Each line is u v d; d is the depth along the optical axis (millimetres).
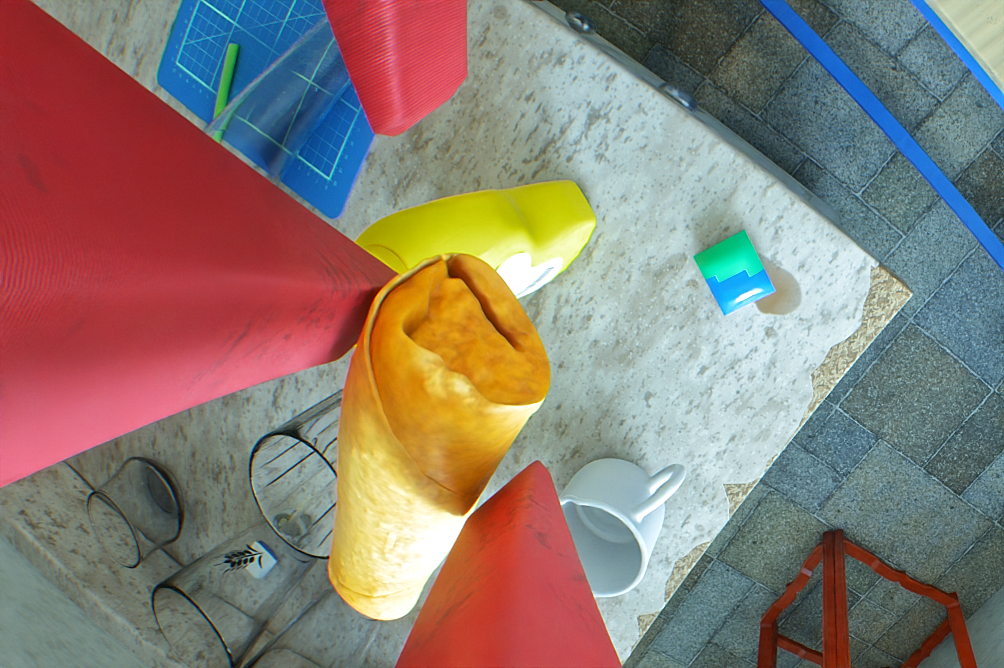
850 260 360
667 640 1620
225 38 178
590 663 58
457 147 276
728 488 426
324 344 61
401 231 178
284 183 247
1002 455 1489
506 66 260
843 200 1139
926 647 1679
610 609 461
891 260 1216
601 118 290
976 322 1312
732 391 390
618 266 336
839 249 356
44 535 219
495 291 79
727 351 376
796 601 1616
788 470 1421
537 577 61
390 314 60
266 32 190
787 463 1412
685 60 945
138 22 139
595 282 338
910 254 1216
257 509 353
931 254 1222
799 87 1011
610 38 891
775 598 1601
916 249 1212
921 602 1681
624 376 372
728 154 316
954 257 1232
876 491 1486
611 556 402
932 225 1191
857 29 969
